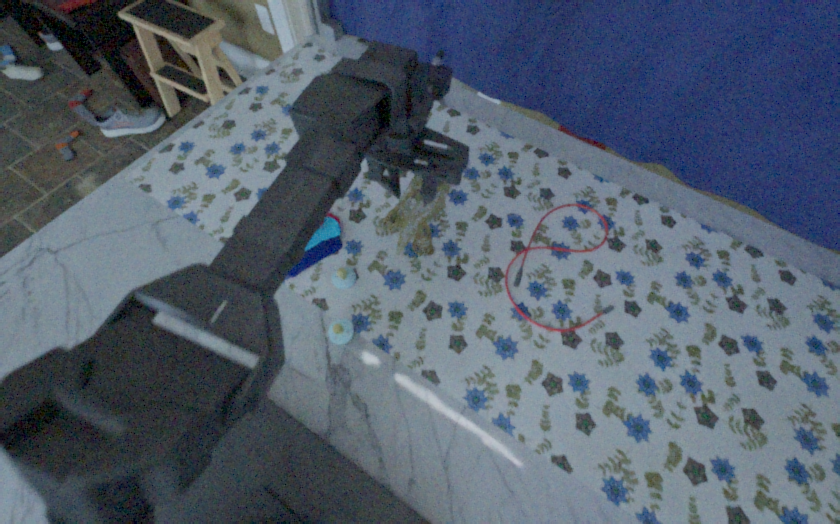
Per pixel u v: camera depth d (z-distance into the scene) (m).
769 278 0.699
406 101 0.342
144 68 1.801
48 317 0.625
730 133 0.687
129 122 1.879
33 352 0.598
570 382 0.599
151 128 1.930
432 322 0.639
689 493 0.532
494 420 0.569
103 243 0.693
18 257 0.674
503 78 0.856
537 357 0.616
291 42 1.713
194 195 0.747
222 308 0.221
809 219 0.716
